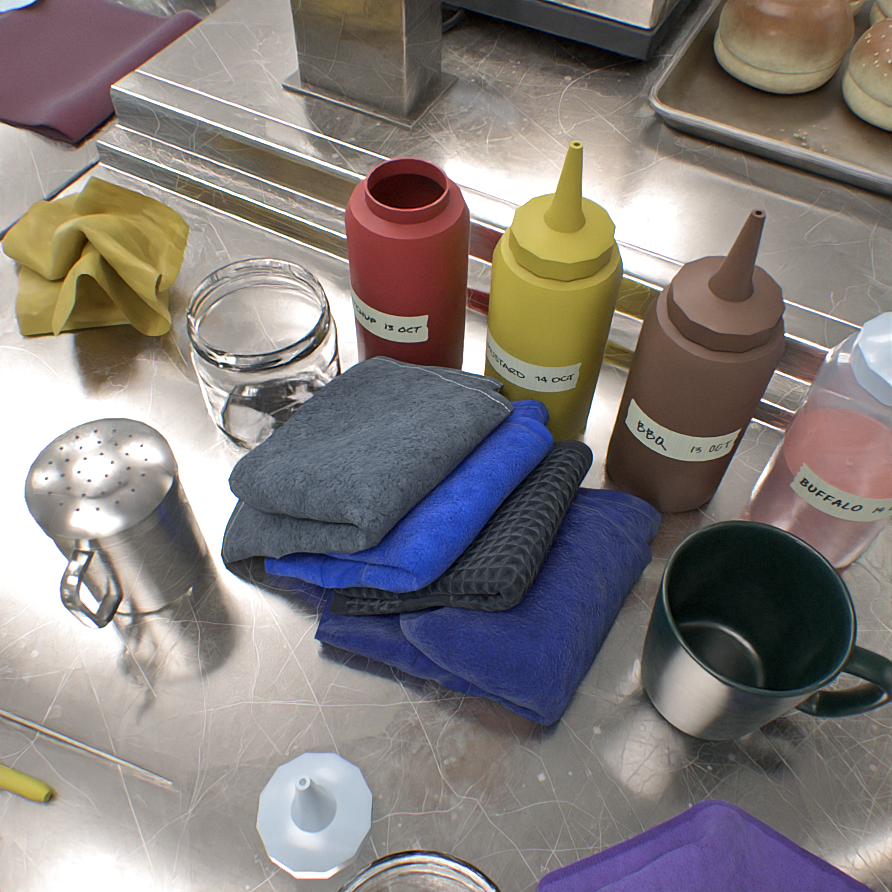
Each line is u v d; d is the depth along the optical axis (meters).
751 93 0.713
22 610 0.491
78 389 0.585
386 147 0.665
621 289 0.595
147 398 0.582
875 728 0.460
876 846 0.426
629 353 0.593
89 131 0.747
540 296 0.456
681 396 0.447
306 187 0.675
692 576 0.454
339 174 0.649
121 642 0.481
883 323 0.417
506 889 0.412
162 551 0.456
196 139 0.697
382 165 0.493
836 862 0.421
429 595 0.458
